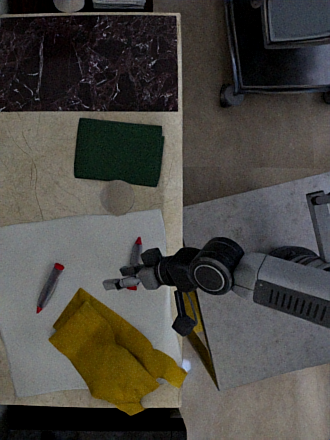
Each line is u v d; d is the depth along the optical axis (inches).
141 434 31.12
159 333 29.17
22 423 32.07
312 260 30.32
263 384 63.70
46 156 29.83
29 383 28.98
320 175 37.43
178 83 30.10
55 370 29.05
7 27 30.26
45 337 29.17
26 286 29.35
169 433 31.13
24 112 29.99
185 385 63.72
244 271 14.29
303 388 63.67
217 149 65.57
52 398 28.96
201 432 63.32
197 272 15.51
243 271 14.32
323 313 12.56
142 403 28.94
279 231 37.17
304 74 57.73
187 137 65.67
